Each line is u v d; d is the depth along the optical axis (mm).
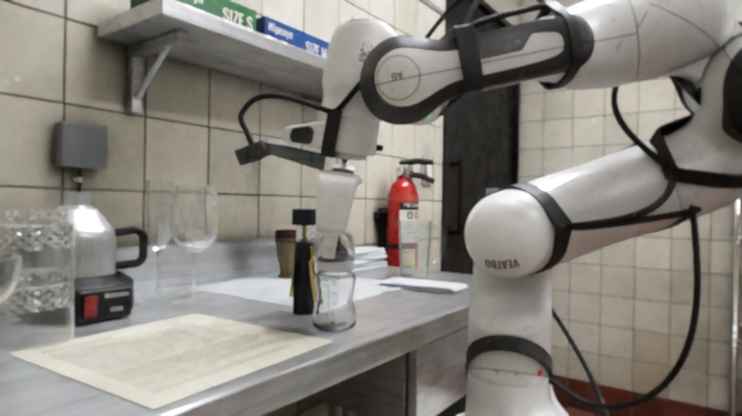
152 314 791
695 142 575
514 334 627
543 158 2739
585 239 597
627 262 2491
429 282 1103
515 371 627
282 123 1343
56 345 610
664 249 2398
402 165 1677
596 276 2576
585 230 592
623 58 558
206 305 867
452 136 2192
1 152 825
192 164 1119
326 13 1481
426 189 1989
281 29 1101
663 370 2397
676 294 2367
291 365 554
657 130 593
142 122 1023
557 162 2694
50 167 886
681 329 2355
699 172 550
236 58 1059
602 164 616
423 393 797
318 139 665
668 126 612
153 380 497
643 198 582
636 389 2464
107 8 961
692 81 591
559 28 532
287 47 1045
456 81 546
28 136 857
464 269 2317
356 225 1618
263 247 1263
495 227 564
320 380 581
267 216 1304
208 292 992
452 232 2168
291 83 1271
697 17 535
